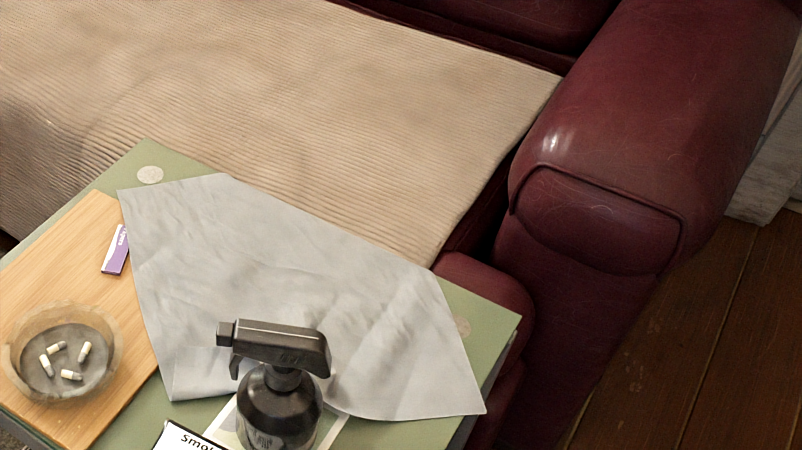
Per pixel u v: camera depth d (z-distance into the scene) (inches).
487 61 50.60
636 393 54.03
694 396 53.85
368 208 42.13
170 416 31.25
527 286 40.56
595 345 40.31
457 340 33.27
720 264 61.52
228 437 30.33
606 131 35.91
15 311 34.57
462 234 41.87
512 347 38.17
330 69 50.61
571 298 39.33
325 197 42.82
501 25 51.26
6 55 52.72
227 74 50.55
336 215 42.01
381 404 31.19
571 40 49.51
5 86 51.29
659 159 34.74
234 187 39.84
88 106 48.91
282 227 37.96
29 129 50.87
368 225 41.40
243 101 48.62
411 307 34.51
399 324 33.86
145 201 39.32
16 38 54.00
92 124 48.17
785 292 59.47
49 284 35.55
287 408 27.64
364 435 30.46
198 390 31.56
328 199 42.72
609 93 37.57
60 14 55.92
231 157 45.17
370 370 32.13
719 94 37.16
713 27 40.45
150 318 34.05
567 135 36.57
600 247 36.01
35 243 37.28
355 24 53.89
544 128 37.98
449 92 48.67
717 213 34.98
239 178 44.16
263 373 27.80
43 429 30.62
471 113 47.23
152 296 34.87
